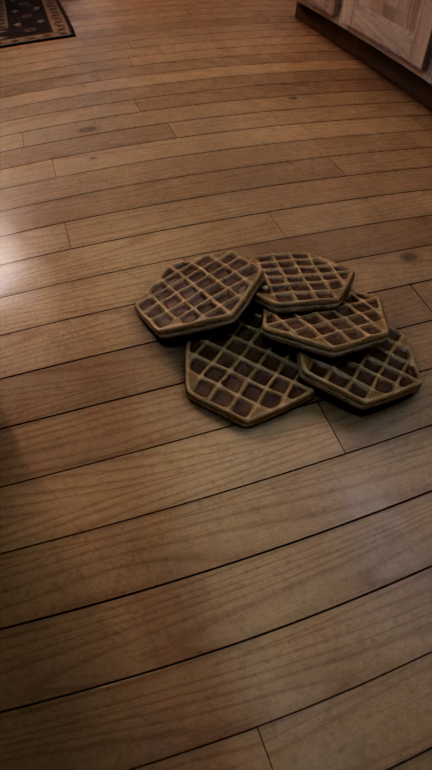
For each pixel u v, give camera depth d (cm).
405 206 97.7
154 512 58.4
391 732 44.4
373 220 94.1
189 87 130.2
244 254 86.5
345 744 43.8
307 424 66.2
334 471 62.2
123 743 43.6
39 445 63.3
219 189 98.6
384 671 48.0
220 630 50.6
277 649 49.5
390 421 66.8
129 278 82.2
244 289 71.7
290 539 56.8
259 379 68.9
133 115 118.8
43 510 58.0
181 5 184.8
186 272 79.5
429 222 94.8
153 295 76.5
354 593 53.1
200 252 86.5
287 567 54.9
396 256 87.8
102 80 133.2
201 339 72.2
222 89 129.8
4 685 46.2
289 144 111.2
